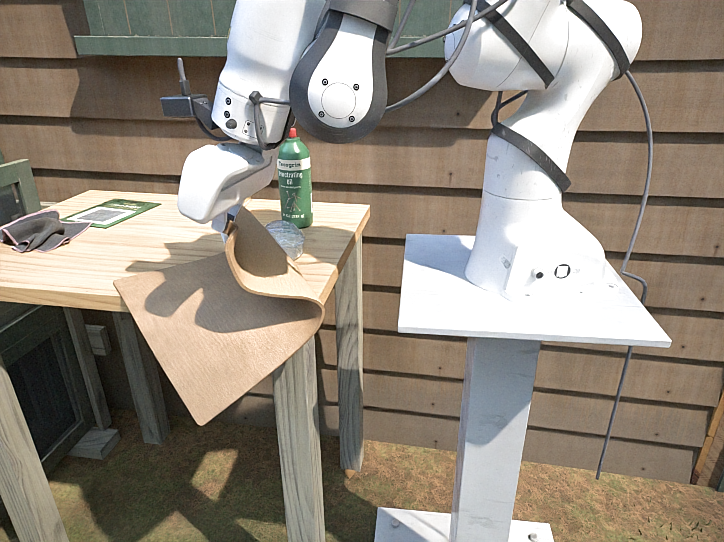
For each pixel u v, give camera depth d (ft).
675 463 4.734
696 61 3.389
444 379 4.827
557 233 2.322
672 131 3.555
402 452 5.129
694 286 4.002
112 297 2.601
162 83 4.089
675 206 3.790
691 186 3.691
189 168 1.878
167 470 4.949
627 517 4.458
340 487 4.743
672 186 3.713
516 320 2.211
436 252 2.899
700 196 3.703
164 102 2.052
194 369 2.320
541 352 4.509
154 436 5.218
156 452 5.162
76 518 4.486
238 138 1.999
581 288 2.414
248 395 5.365
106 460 5.077
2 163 4.198
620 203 3.850
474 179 3.945
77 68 4.175
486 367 2.686
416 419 5.087
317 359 4.964
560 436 4.856
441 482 4.790
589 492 4.691
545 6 1.890
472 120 3.761
